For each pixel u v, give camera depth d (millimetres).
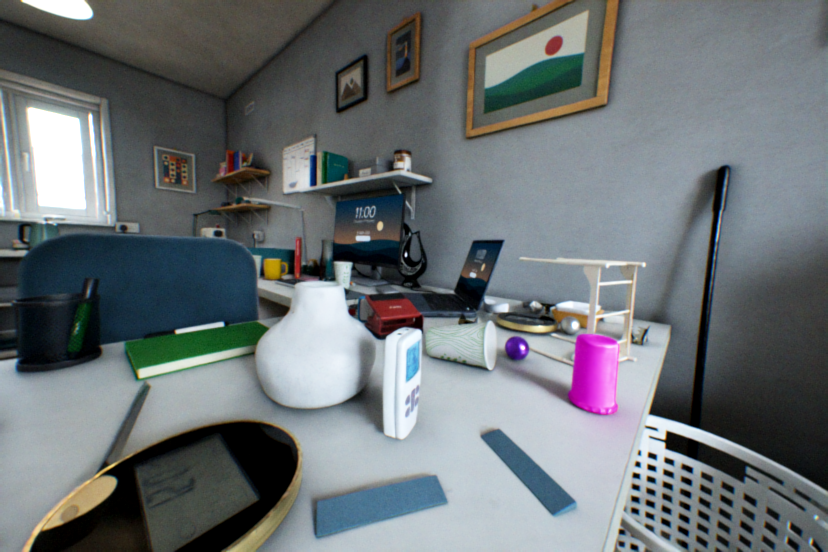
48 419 339
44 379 427
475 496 250
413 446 308
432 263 1487
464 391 429
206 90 3216
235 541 185
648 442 716
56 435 313
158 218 3066
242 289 796
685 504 789
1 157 2535
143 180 2965
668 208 888
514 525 227
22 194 2605
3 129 2525
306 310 374
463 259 1366
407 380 323
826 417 729
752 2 782
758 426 796
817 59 721
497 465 286
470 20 1300
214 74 2893
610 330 786
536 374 495
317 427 333
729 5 807
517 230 1193
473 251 1111
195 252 727
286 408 367
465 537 216
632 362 567
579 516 238
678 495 691
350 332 384
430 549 207
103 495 217
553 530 225
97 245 628
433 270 1485
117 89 2805
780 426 773
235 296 788
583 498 254
